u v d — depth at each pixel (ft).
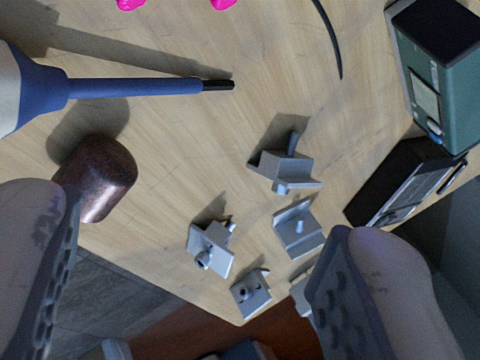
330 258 0.238
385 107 1.357
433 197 2.153
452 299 7.113
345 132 1.356
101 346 8.588
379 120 1.397
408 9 0.999
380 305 0.202
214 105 1.015
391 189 1.590
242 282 1.794
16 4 0.668
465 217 4.882
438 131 1.224
